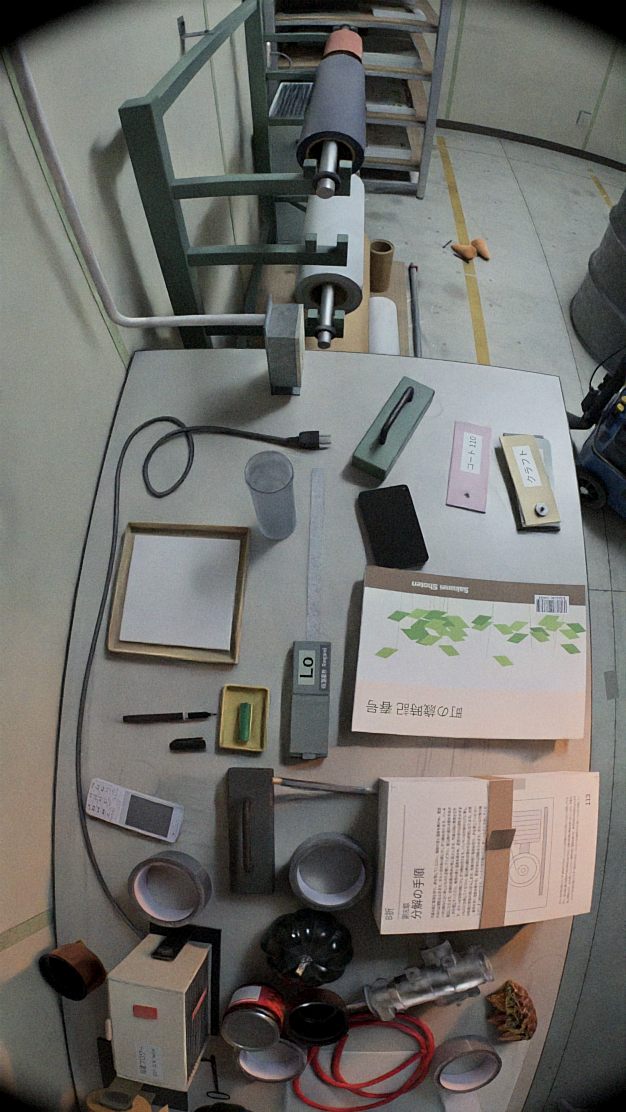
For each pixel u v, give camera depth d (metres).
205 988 0.531
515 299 2.032
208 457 0.841
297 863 0.616
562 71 1.889
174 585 0.769
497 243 2.151
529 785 0.596
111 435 0.856
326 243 1.026
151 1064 0.399
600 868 1.379
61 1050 0.529
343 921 0.637
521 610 0.745
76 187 0.569
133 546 0.787
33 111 0.358
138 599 0.763
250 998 0.540
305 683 0.712
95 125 0.551
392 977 0.576
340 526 0.805
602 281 1.678
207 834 0.675
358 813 0.685
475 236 2.162
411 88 1.953
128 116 0.535
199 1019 0.499
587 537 1.709
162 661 0.747
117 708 0.726
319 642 0.728
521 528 0.798
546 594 0.747
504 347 1.945
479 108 2.342
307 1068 0.551
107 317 0.777
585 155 2.493
